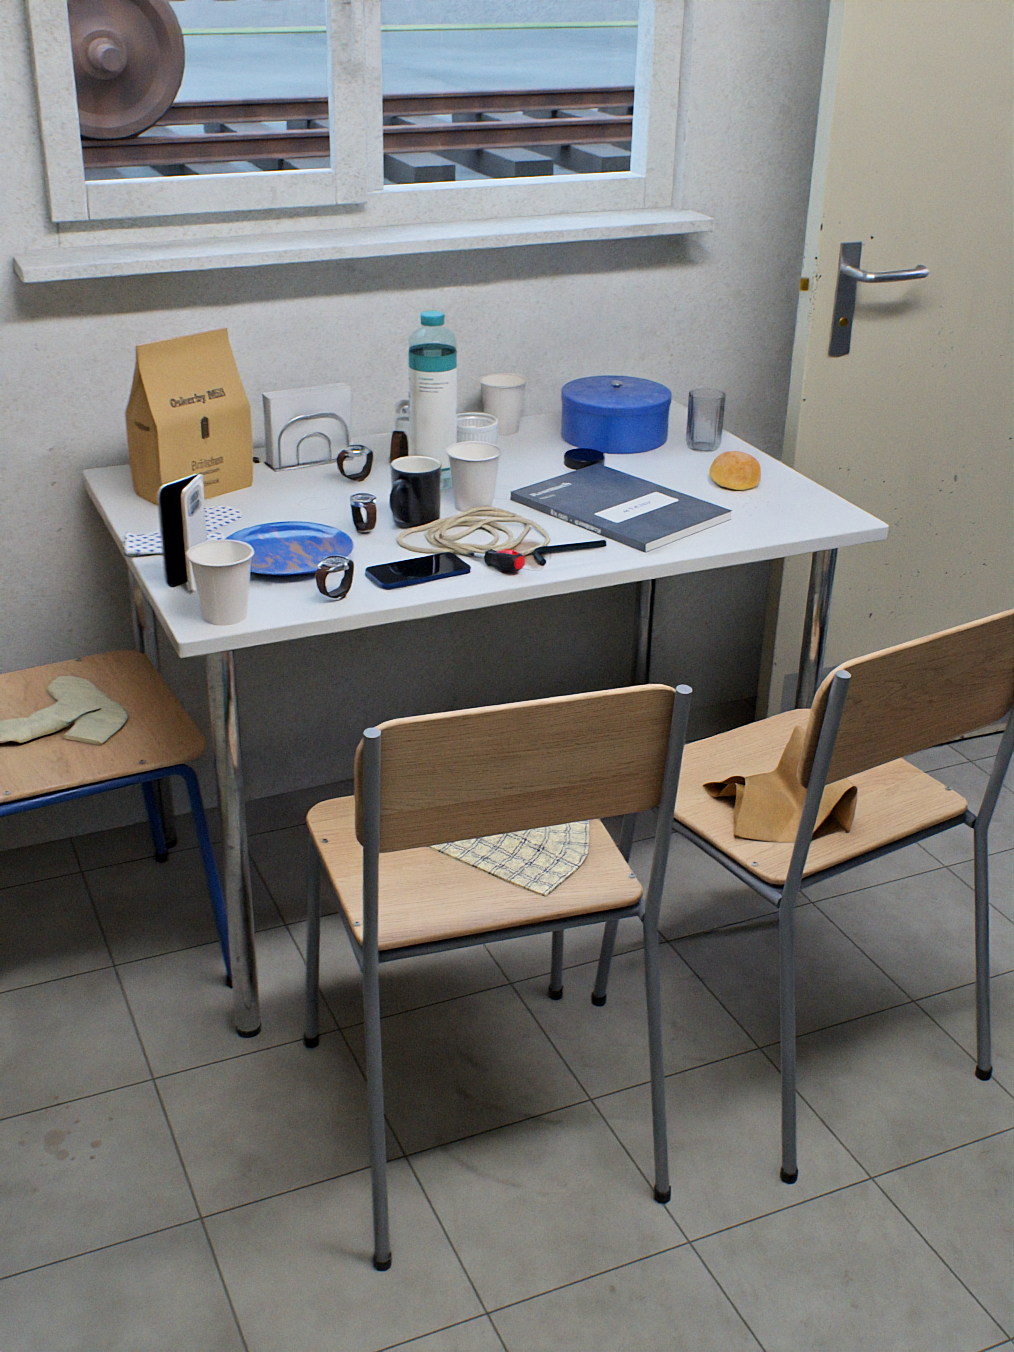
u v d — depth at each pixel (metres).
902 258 2.757
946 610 3.169
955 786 3.192
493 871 2.093
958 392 2.936
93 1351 1.932
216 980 2.584
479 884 2.072
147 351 2.399
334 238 2.629
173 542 2.185
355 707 3.095
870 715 1.993
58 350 2.554
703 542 2.404
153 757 2.348
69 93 2.401
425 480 2.388
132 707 2.486
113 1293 2.012
